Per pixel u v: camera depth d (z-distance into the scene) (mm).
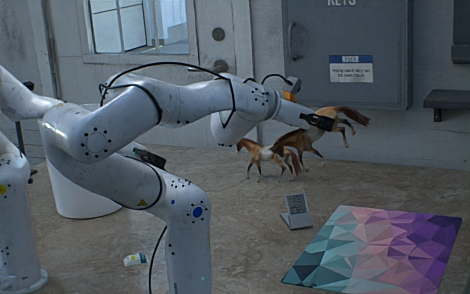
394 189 2133
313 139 1614
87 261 1796
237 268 1699
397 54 2387
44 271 1734
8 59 3321
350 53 2460
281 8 2527
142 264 1757
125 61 3022
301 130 1607
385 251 1726
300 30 2518
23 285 1658
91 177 1243
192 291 1412
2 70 1577
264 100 1377
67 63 3176
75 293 1634
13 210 1604
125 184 1272
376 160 2640
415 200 2037
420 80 2478
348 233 1843
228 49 2789
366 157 2655
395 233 1822
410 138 2556
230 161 2511
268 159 2237
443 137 2501
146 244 1871
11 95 1573
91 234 1962
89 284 1673
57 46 3173
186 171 2437
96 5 9277
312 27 2495
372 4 2376
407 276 1596
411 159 2578
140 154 1769
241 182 2289
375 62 2430
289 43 2502
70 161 1246
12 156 1667
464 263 1643
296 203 1920
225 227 1944
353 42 2444
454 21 2331
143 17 10305
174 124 1313
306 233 1868
